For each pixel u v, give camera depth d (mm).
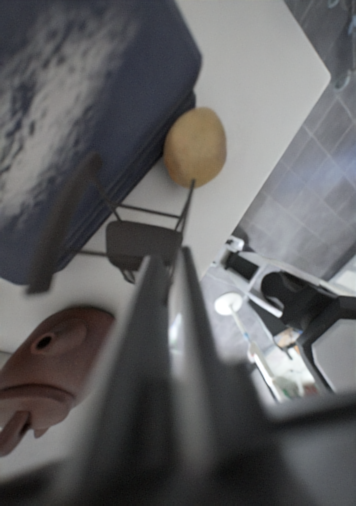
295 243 1323
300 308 270
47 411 93
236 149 109
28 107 57
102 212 97
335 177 1106
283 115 104
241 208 130
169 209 122
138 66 56
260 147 111
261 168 118
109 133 63
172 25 53
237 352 1986
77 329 116
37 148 62
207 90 93
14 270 84
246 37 85
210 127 68
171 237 94
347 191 1170
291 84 97
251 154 112
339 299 218
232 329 1748
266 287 385
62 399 96
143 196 115
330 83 854
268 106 101
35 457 174
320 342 201
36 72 53
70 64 54
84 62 54
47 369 96
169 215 81
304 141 969
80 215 78
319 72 97
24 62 52
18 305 141
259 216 1159
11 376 91
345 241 1394
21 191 68
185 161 73
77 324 119
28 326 154
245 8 80
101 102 59
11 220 73
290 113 104
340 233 1344
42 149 62
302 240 1319
